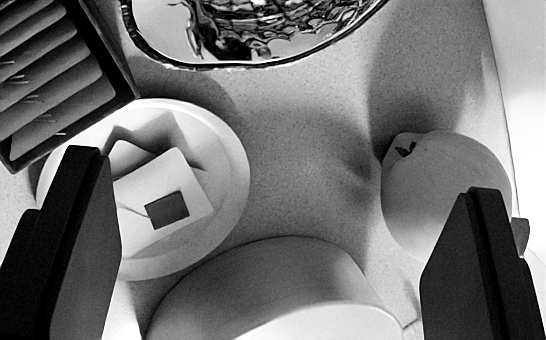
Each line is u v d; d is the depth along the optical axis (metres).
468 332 0.089
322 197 0.387
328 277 0.367
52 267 0.080
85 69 0.227
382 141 0.379
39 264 0.079
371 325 0.370
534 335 0.078
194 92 0.310
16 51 0.214
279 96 0.331
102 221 0.100
